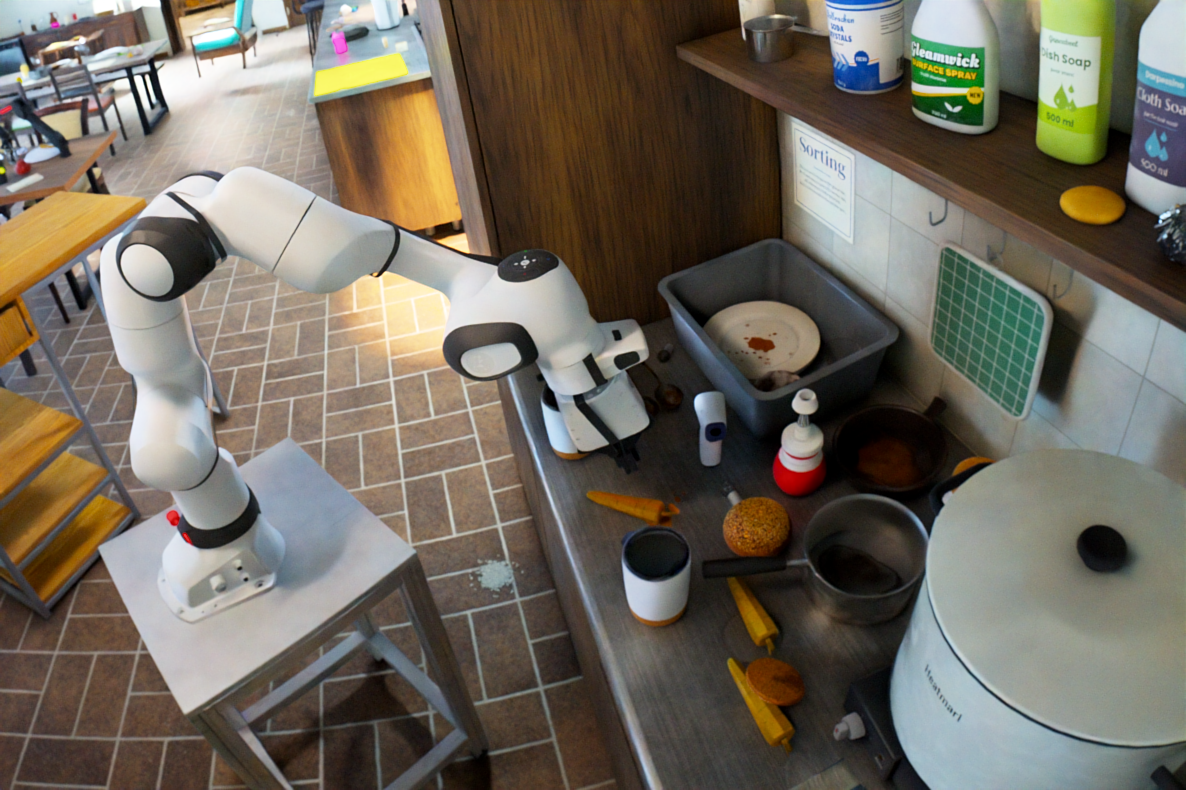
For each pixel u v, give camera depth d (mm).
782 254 1165
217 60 9318
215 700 685
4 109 3632
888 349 915
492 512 1756
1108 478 371
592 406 754
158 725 1168
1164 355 427
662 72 1160
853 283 1007
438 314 2848
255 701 1235
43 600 1507
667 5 1142
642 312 1237
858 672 494
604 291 1221
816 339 1012
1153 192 376
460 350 738
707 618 630
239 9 8333
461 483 1896
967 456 704
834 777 395
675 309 1084
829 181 1049
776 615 602
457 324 758
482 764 1016
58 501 1714
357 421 2273
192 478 780
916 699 360
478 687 1211
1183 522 299
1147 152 382
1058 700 243
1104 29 443
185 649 764
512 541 1636
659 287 1156
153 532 1005
